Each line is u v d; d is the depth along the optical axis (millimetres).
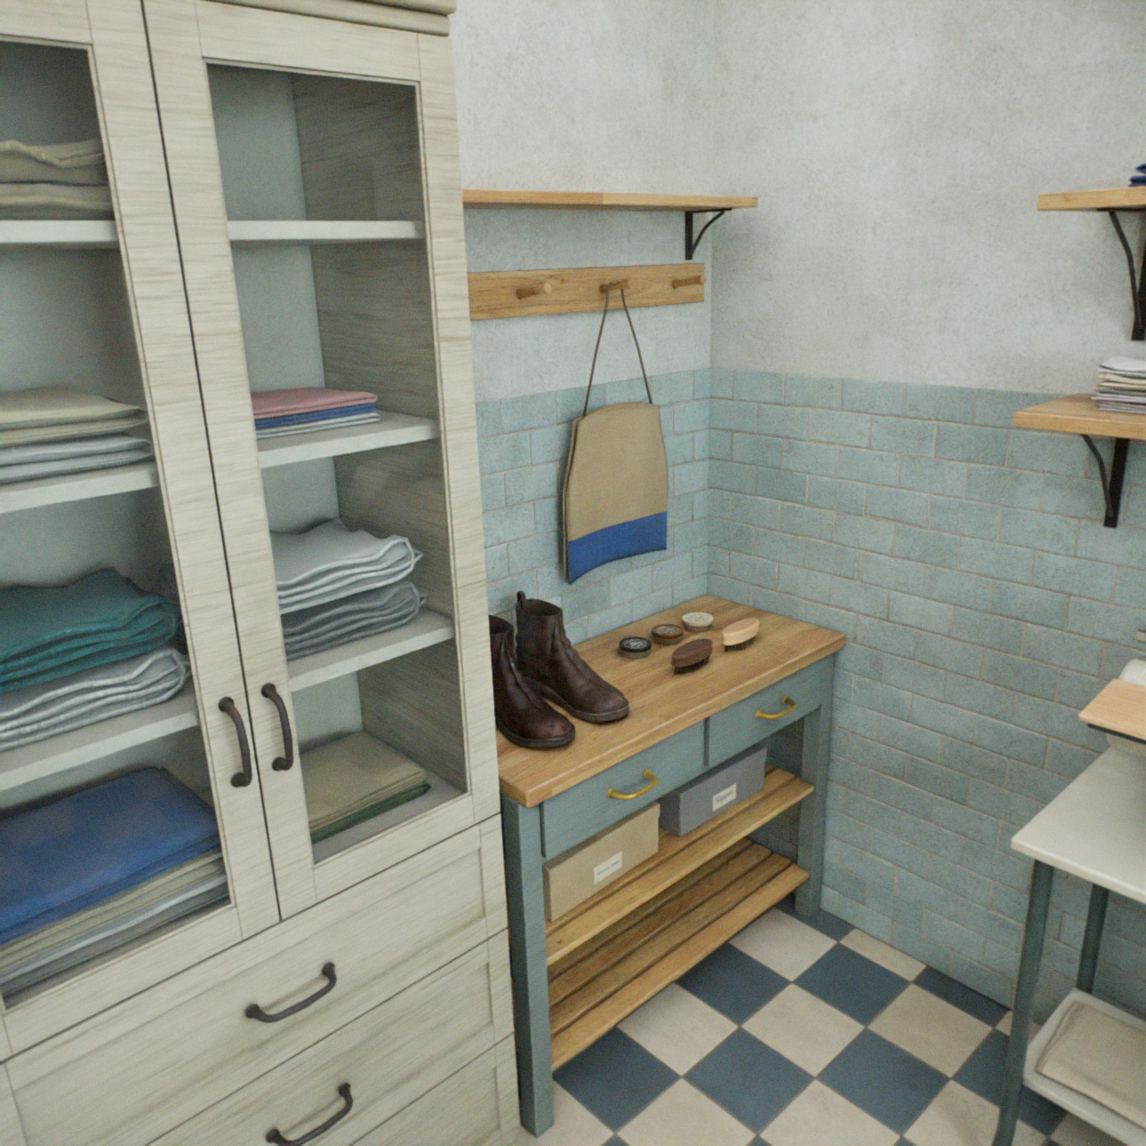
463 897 1608
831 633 2278
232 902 1304
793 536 2329
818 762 2368
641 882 2046
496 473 2004
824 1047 2110
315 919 1400
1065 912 2041
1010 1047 1725
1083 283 1731
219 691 1221
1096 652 1864
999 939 2172
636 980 2125
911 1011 2202
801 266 2144
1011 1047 1723
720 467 2445
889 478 2103
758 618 2385
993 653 2021
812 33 1997
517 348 1974
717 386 2392
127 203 1030
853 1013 2201
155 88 1028
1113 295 1701
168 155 1047
